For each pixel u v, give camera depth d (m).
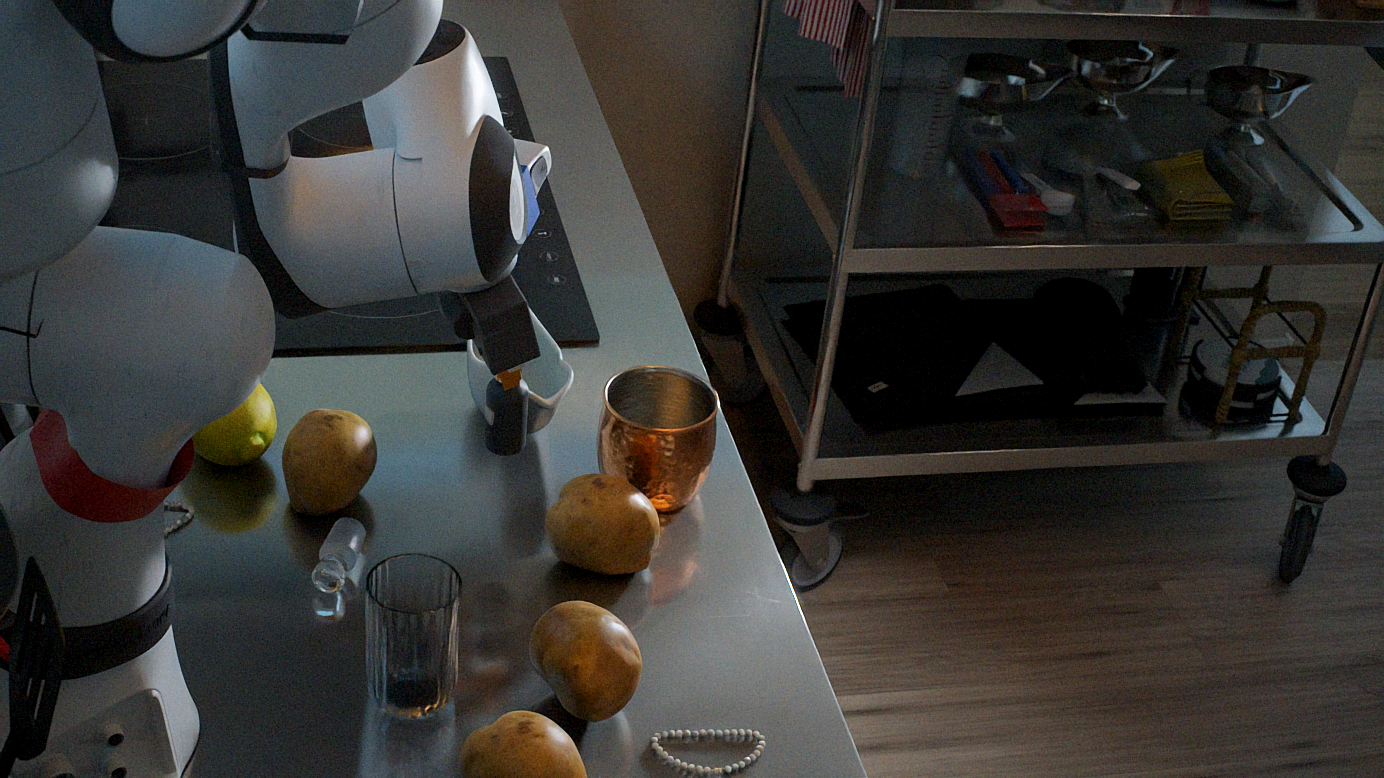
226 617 1.467
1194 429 2.922
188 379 1.128
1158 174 2.792
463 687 1.430
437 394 1.732
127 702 1.265
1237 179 2.822
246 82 1.090
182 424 1.157
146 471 1.184
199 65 2.214
